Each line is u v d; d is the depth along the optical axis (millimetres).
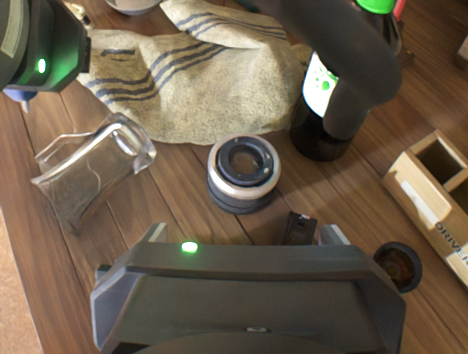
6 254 1151
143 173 390
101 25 559
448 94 419
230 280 130
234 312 110
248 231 336
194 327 104
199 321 107
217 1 579
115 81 453
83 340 278
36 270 323
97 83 447
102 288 142
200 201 363
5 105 466
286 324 101
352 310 102
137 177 387
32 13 193
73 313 294
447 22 507
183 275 134
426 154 338
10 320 999
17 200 375
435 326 248
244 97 387
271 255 141
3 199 376
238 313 110
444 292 266
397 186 330
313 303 110
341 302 108
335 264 128
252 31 471
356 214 335
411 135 387
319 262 131
